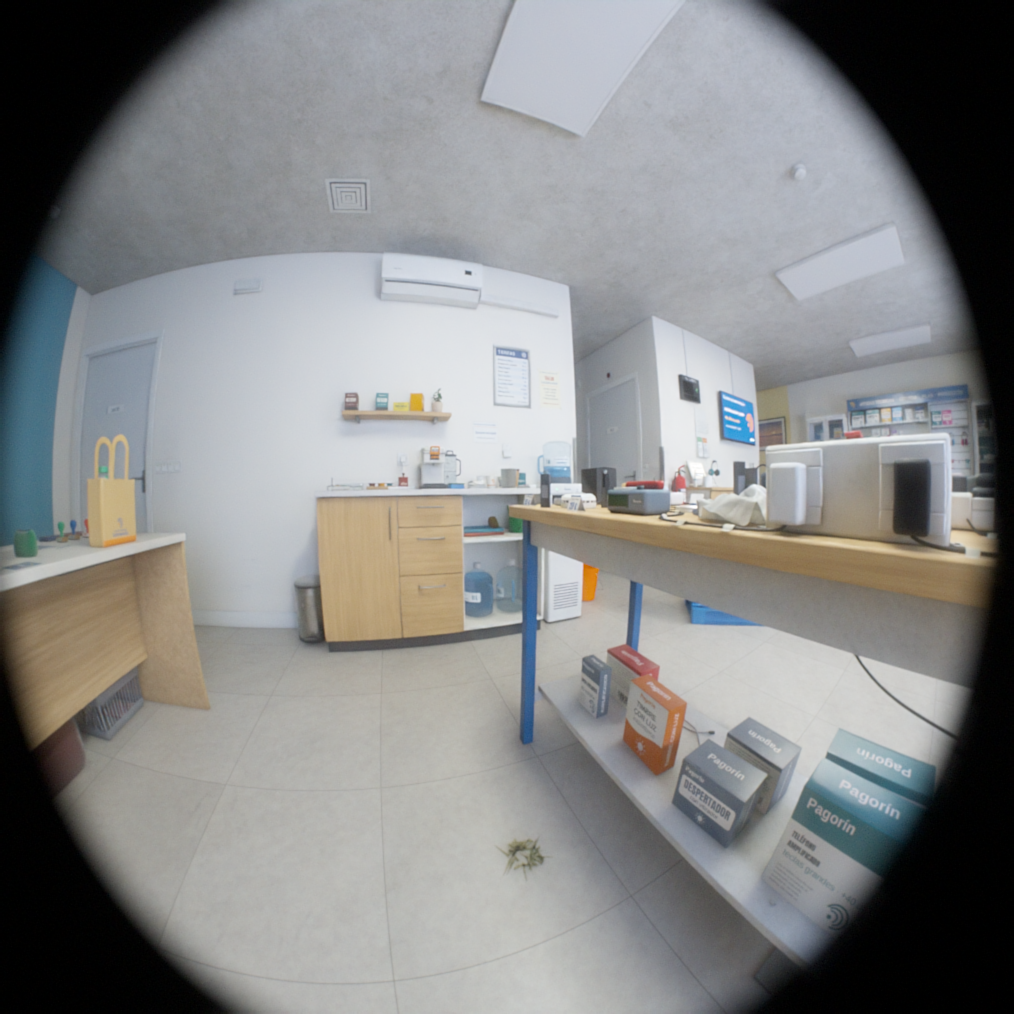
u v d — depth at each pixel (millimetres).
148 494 1667
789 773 440
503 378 2563
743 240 1672
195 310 1738
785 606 303
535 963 367
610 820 741
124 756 566
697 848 422
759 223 1451
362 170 1401
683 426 3250
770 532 321
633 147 1227
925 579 116
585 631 2187
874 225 869
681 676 1467
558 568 2358
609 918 446
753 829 406
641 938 376
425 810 813
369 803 810
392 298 2231
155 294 1573
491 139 1288
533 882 576
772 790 428
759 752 493
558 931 437
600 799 829
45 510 1031
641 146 1207
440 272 2173
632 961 329
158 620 955
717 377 3484
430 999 283
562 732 1189
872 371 2629
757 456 3848
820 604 255
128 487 704
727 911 357
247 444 1966
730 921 329
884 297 1385
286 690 1346
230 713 1063
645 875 537
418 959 369
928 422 1790
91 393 1411
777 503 292
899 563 144
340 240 1976
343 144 1190
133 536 727
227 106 701
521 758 1057
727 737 590
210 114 689
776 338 2914
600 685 936
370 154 1300
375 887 534
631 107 986
